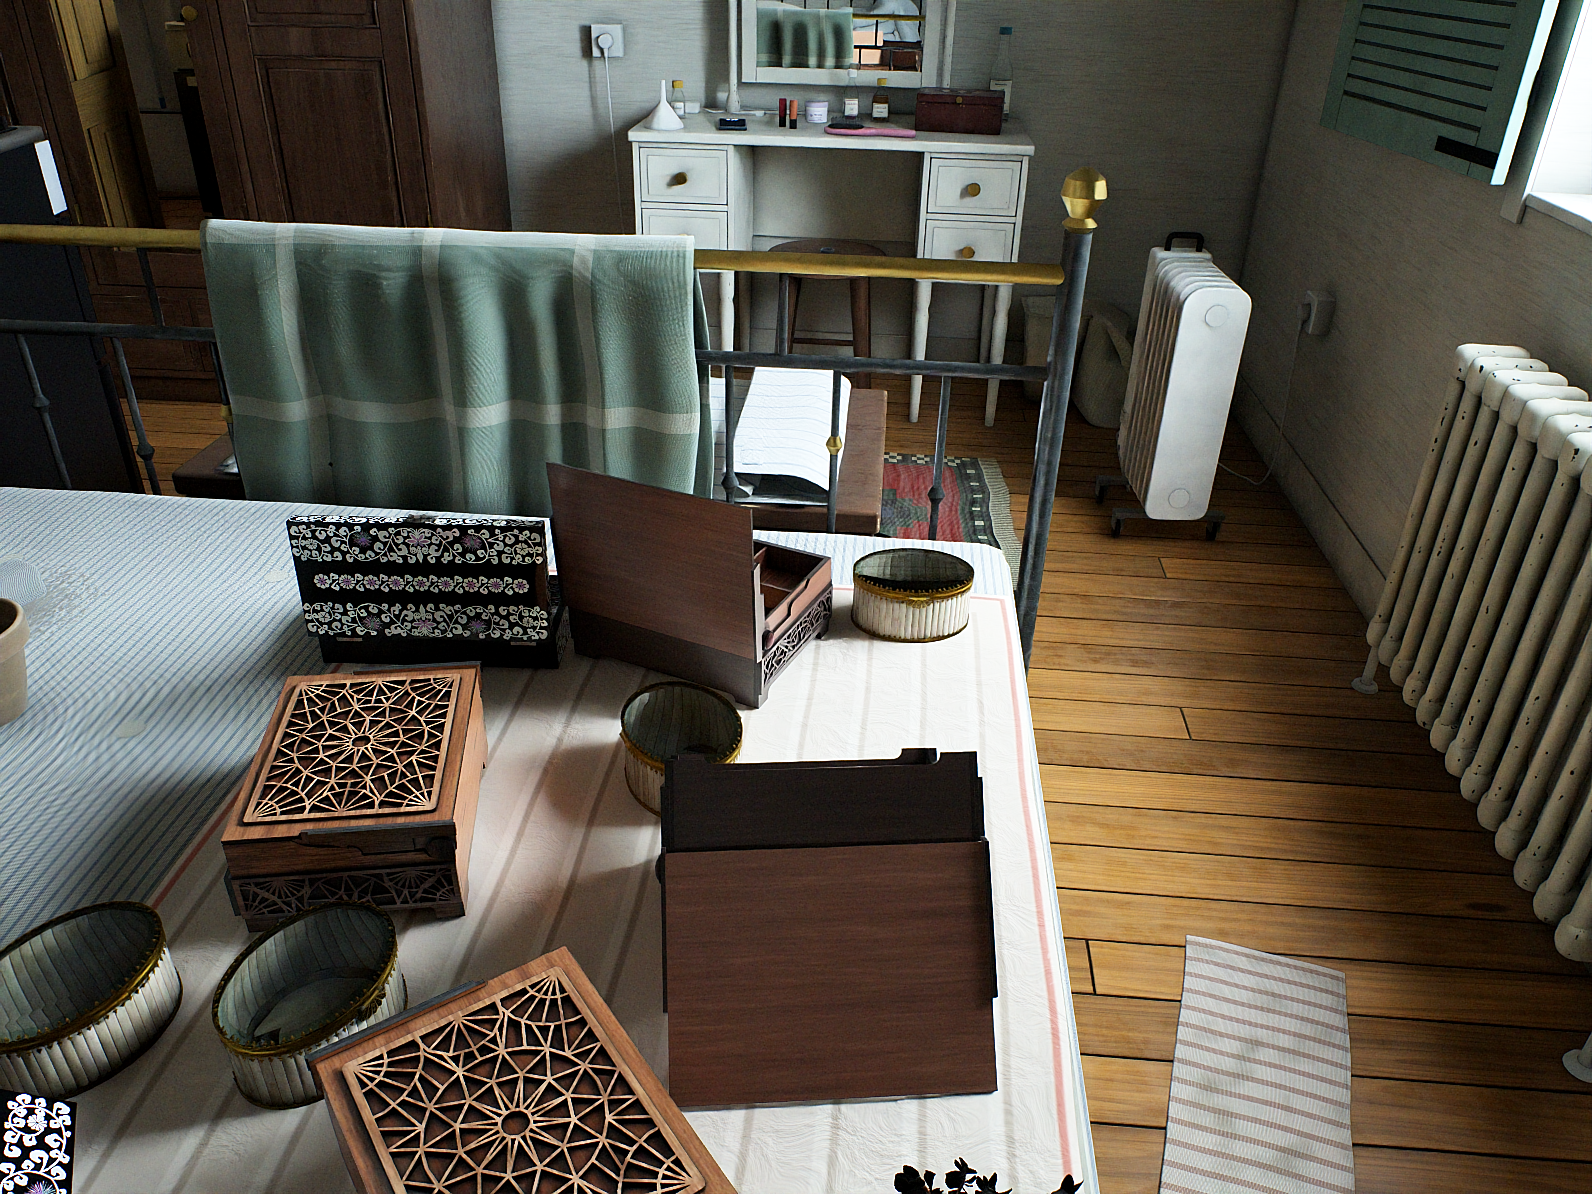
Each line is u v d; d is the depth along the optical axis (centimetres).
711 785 79.2
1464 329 206.0
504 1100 64.9
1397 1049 147.2
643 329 139.7
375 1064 66.8
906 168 334.1
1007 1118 75.1
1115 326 336.7
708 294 359.6
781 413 188.9
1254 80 315.6
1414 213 228.7
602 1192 60.3
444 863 86.2
